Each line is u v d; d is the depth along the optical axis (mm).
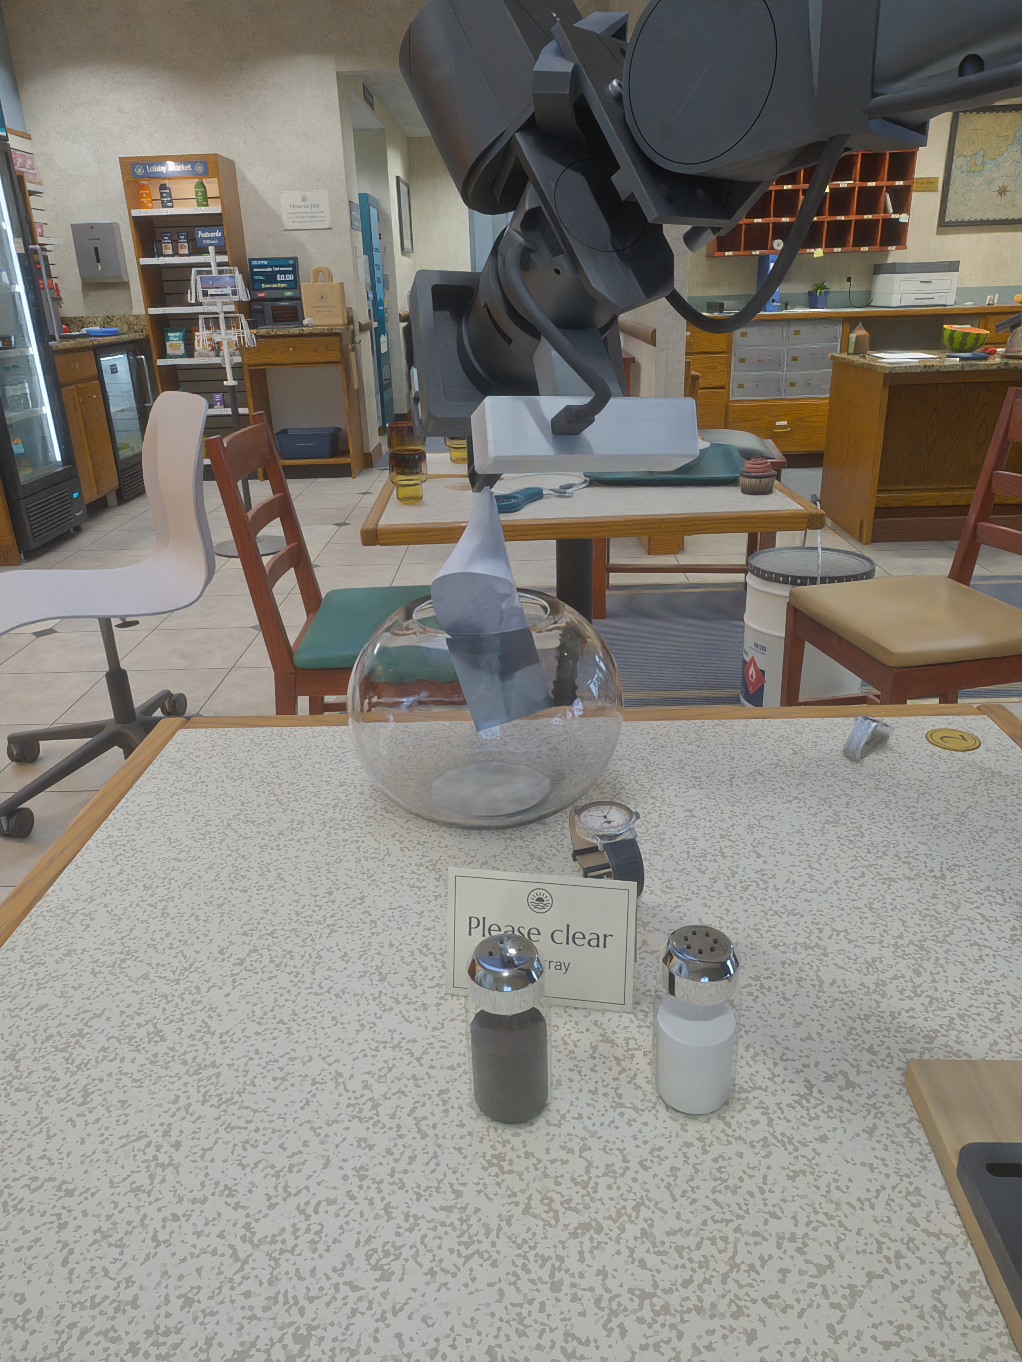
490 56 346
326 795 718
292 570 4096
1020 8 251
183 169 5431
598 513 1574
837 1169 404
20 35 5493
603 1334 343
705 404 5708
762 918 564
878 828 651
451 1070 462
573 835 624
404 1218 389
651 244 358
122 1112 444
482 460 373
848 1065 457
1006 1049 463
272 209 5836
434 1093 449
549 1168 409
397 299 8021
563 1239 378
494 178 393
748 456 3094
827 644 1954
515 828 666
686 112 317
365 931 564
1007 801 679
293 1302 358
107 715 2725
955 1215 382
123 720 2283
